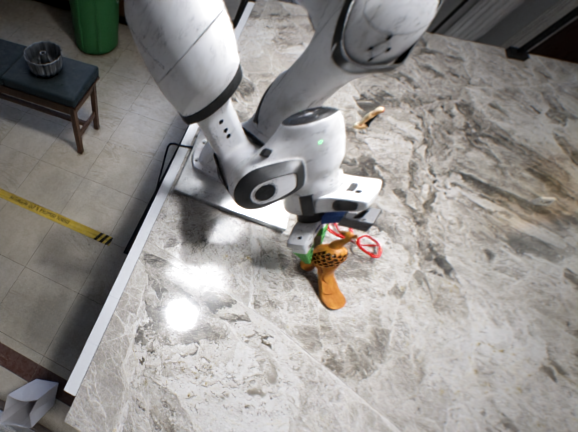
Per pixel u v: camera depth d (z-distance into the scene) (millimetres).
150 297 521
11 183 1718
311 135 325
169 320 503
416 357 473
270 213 581
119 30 2425
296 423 433
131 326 499
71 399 1210
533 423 431
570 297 515
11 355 1290
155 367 469
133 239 1539
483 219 587
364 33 274
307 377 461
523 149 670
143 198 1662
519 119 713
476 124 707
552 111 725
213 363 471
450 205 603
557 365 465
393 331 491
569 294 517
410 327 494
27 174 1747
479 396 447
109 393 453
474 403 443
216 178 612
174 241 571
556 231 574
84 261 1489
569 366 465
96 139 1871
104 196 1670
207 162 613
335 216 406
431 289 523
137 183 1710
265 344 484
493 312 504
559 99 744
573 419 432
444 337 486
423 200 609
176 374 465
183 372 466
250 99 754
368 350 478
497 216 590
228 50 273
